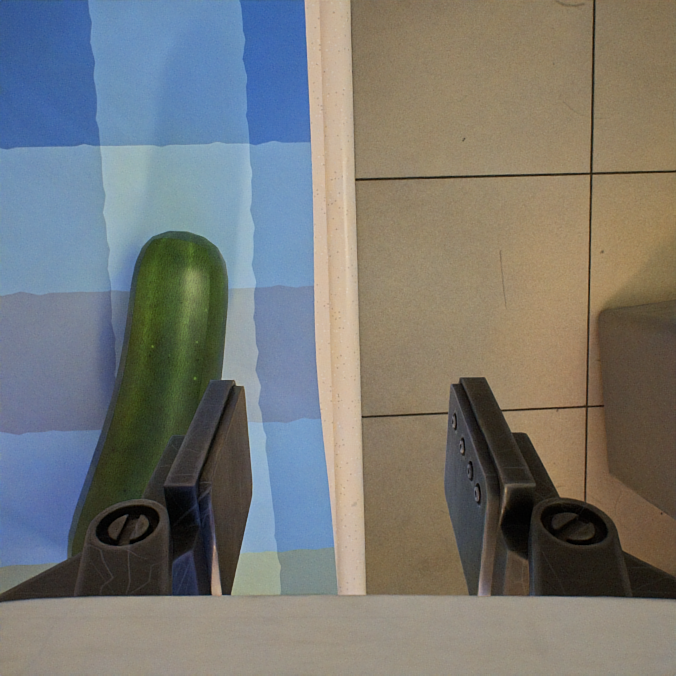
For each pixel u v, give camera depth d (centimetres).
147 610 5.9
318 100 26.9
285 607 5.9
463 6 111.2
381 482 121.1
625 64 114.0
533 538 8.7
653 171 116.9
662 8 113.2
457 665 5.2
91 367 27.7
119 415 23.9
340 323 27.9
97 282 27.2
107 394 27.8
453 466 12.8
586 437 122.6
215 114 26.7
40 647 5.5
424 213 115.3
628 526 125.2
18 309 27.2
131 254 27.2
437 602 5.9
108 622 5.8
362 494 29.3
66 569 9.1
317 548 29.2
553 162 115.5
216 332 24.5
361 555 29.4
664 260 118.9
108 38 26.0
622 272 118.8
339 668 5.2
